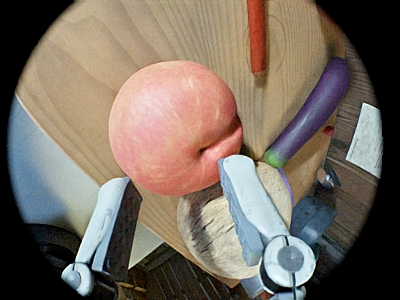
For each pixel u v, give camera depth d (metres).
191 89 0.069
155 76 0.071
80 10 0.081
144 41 0.108
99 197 0.060
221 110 0.075
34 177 0.242
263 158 0.253
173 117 0.067
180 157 0.073
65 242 0.286
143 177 0.078
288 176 0.340
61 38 0.083
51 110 0.097
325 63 0.232
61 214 0.294
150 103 0.067
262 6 0.128
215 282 1.576
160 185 0.081
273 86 0.193
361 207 0.408
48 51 0.082
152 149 0.069
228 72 0.153
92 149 0.122
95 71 0.101
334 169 0.442
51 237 0.268
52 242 0.261
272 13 0.146
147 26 0.104
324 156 0.423
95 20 0.088
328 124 0.340
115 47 0.101
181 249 0.254
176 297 1.505
